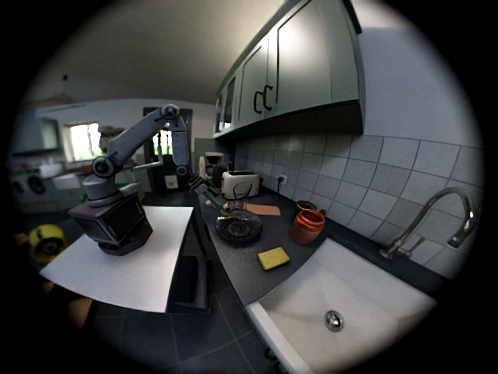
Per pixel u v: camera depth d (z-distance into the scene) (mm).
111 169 181
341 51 88
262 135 831
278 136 738
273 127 521
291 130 529
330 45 95
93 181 150
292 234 342
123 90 834
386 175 222
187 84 1158
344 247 280
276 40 206
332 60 116
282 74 266
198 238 642
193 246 988
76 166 859
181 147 317
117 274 115
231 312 361
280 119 372
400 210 169
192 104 1861
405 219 147
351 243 264
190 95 1537
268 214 513
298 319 127
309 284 255
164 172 2095
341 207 397
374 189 265
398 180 182
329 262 311
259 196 738
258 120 439
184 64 712
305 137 547
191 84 1175
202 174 804
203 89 1372
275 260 229
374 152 254
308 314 136
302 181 609
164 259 224
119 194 224
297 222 326
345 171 377
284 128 510
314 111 237
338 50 91
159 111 227
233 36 405
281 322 126
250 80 443
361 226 299
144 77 743
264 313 111
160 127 250
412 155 131
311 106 219
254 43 302
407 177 153
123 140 191
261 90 378
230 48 550
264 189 885
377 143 237
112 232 160
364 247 226
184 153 328
